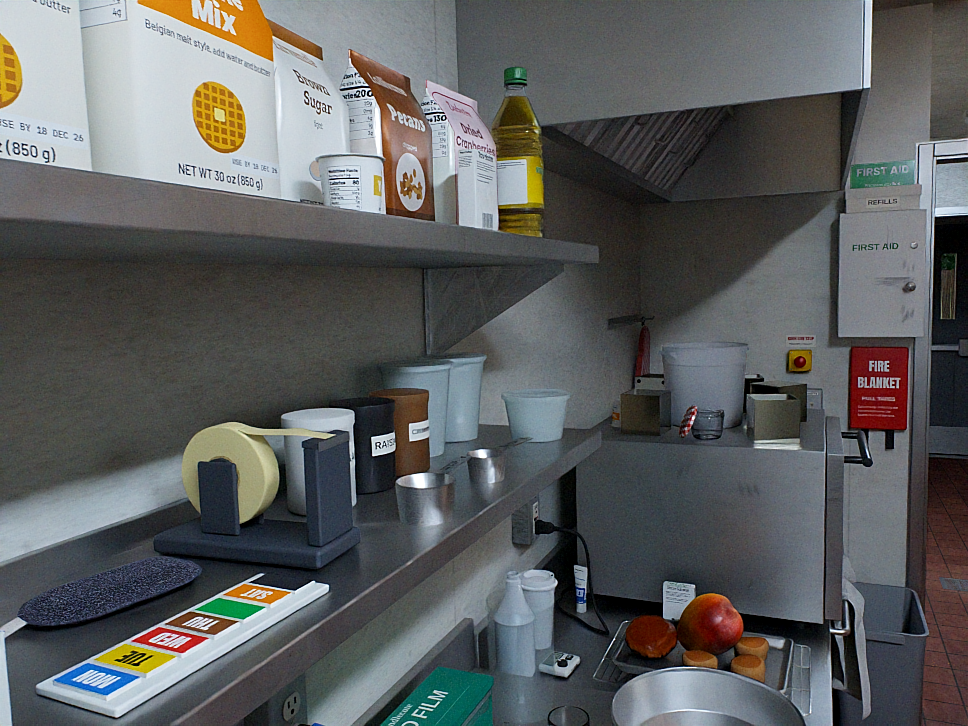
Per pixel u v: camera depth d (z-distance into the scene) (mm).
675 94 1335
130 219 426
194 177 596
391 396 1037
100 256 680
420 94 1355
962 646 3444
